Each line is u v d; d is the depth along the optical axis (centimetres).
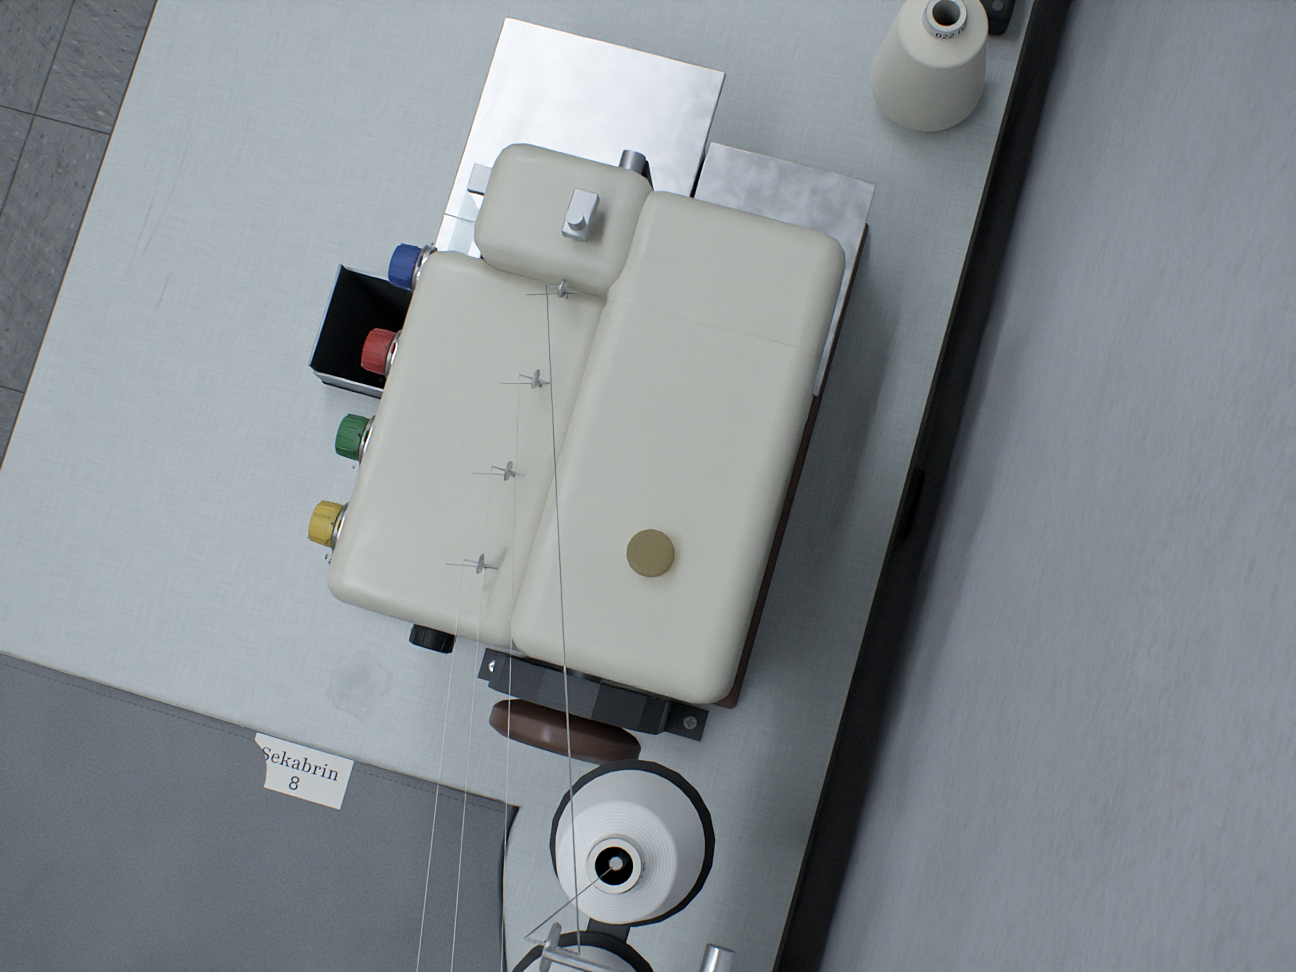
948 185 105.3
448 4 108.5
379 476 80.8
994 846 52.6
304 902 101.0
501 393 81.0
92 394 106.2
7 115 189.5
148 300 106.9
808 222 95.7
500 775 101.9
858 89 106.4
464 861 101.0
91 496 105.4
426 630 89.6
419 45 108.2
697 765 101.5
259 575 104.2
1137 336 52.3
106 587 104.6
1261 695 29.6
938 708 77.8
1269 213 39.1
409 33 108.3
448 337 81.5
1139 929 33.3
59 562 104.9
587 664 77.1
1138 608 41.5
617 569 77.1
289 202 107.2
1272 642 29.8
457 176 97.1
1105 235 65.6
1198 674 34.2
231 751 102.1
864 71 106.6
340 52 108.4
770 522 77.8
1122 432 50.3
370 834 101.2
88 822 102.2
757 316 78.3
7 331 186.2
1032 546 62.3
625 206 79.2
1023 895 45.8
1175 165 53.8
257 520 104.7
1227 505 35.6
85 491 105.4
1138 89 67.6
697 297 78.6
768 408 77.7
